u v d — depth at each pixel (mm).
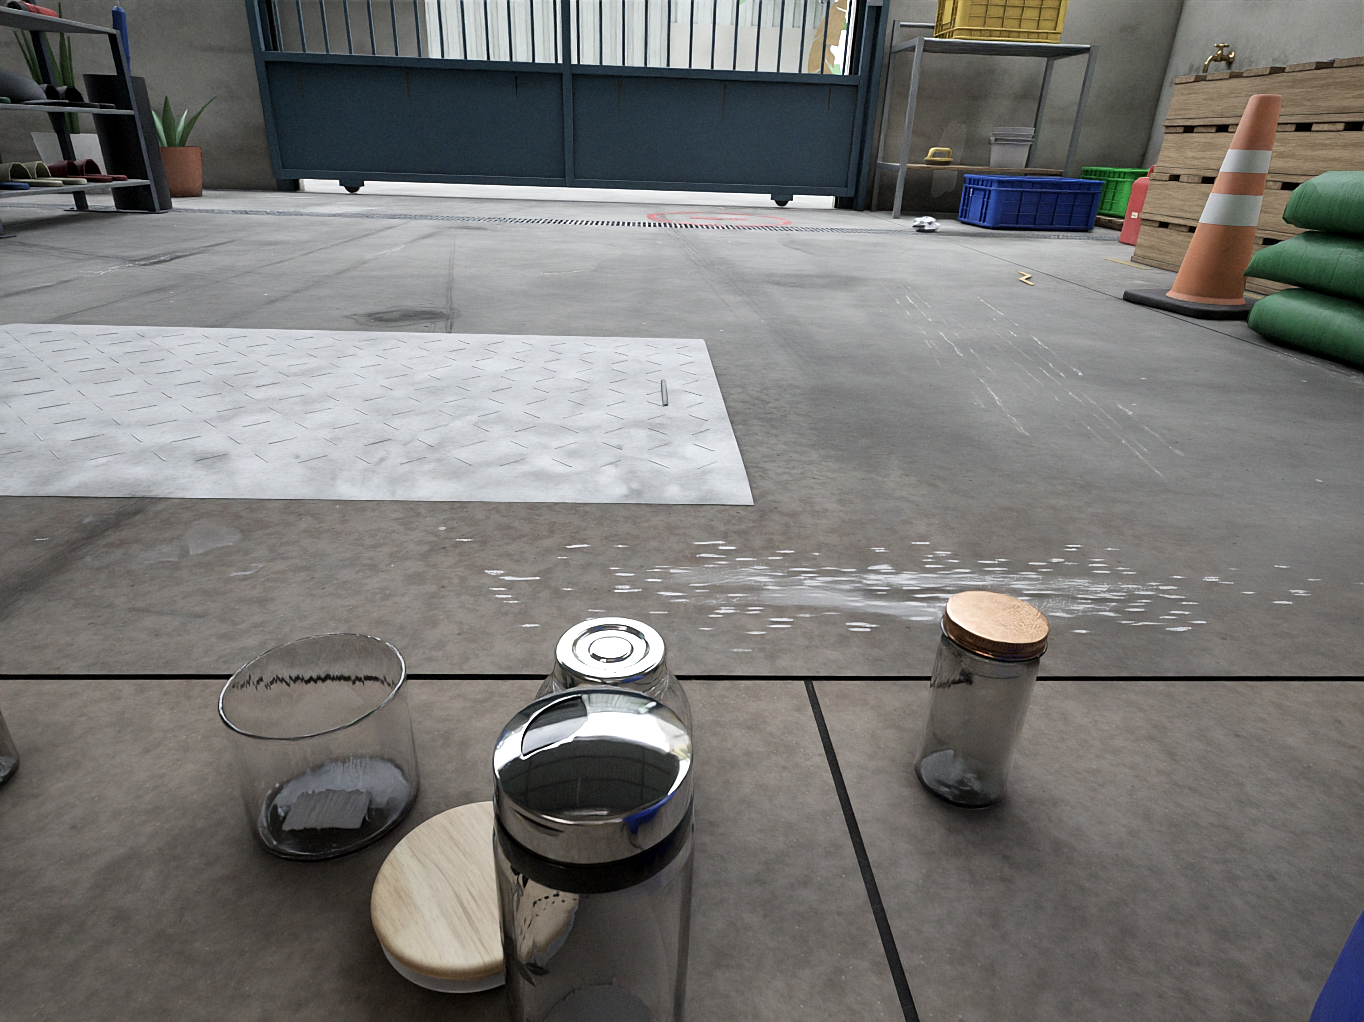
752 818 428
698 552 701
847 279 2155
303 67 4052
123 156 3082
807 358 1348
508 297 1761
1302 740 501
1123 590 666
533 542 707
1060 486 868
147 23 3991
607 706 256
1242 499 851
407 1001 331
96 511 736
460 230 2917
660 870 236
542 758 235
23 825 407
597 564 675
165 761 451
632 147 4271
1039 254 2832
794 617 611
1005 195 3575
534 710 258
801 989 342
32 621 572
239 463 833
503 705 505
